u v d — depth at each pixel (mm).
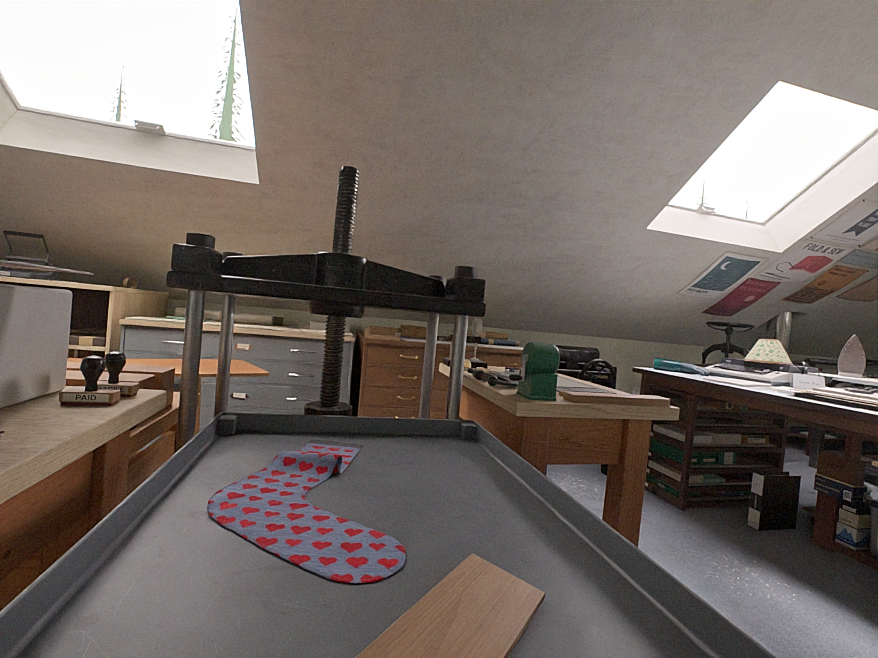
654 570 353
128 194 2316
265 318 2973
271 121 2021
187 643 264
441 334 3672
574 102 2042
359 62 1822
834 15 1787
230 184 2309
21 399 541
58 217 2416
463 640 277
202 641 267
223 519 414
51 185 2234
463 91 1962
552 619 317
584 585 364
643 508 2578
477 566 358
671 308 3715
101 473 585
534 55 1845
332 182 2349
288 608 303
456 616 297
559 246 2928
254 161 2400
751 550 2160
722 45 1858
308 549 377
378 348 2618
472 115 2068
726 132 2236
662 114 2124
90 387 564
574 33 1779
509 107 2044
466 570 350
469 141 2190
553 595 347
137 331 2280
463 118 2078
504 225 2723
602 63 1892
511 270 3119
